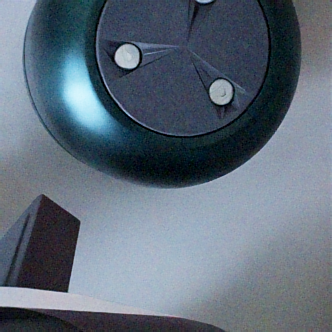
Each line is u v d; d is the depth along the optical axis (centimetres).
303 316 24.8
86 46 16.5
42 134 22.8
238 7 17.1
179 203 23.8
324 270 24.8
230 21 17.1
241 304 24.4
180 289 24.0
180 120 17.0
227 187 24.0
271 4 17.3
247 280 24.4
